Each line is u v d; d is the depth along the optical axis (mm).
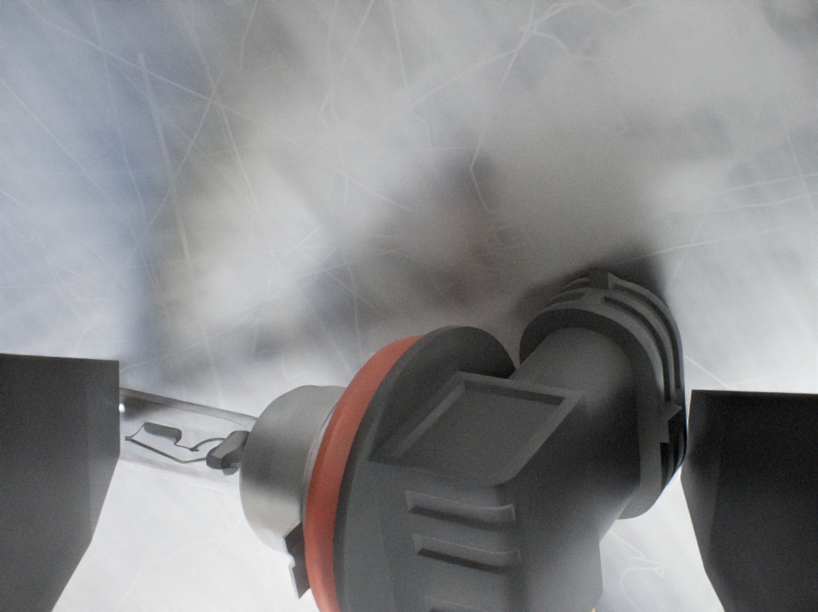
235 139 133
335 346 142
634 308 128
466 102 129
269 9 127
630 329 126
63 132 134
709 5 123
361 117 131
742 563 118
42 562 114
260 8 127
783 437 111
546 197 133
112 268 141
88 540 125
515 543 109
